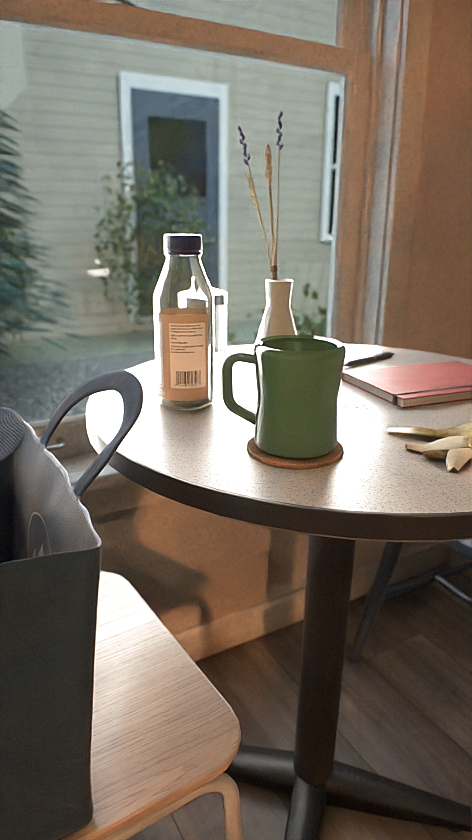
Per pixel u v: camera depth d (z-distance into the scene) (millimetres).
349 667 1274
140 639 718
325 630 830
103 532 1084
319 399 505
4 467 724
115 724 592
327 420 518
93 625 428
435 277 1327
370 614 1231
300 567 1385
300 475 502
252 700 1182
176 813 945
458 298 1387
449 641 1353
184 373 653
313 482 489
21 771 430
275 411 514
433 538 441
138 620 753
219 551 1242
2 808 432
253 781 980
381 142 1173
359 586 1506
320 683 864
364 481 491
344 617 833
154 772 539
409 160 1168
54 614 409
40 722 428
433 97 1172
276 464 518
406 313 1313
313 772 927
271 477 498
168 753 560
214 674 1252
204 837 906
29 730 425
